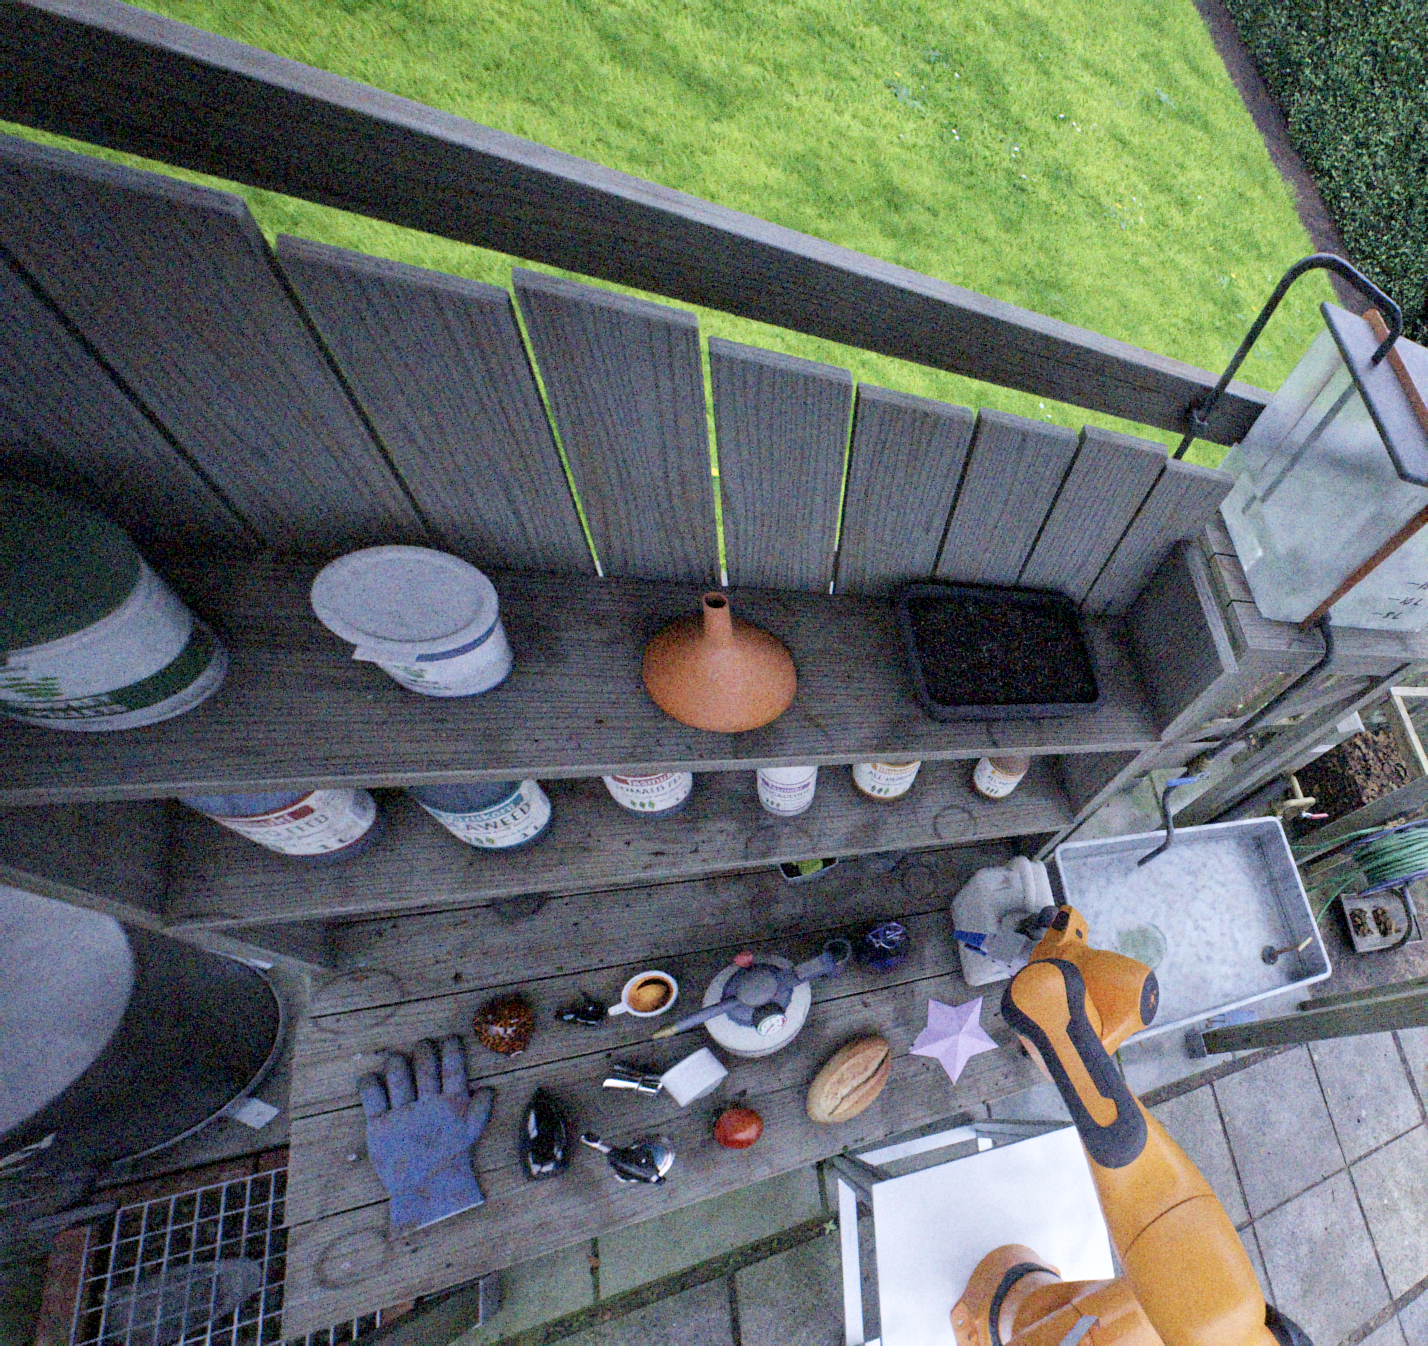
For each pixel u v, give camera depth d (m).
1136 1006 0.813
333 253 0.382
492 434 0.488
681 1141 0.977
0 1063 0.741
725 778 0.908
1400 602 1.151
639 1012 0.967
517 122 2.454
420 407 0.459
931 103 3.788
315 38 2.233
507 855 0.766
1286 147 6.646
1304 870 2.971
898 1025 1.173
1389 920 2.997
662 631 0.622
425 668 0.496
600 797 0.831
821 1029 1.115
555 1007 0.967
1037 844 1.301
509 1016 0.908
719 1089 1.021
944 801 1.047
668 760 0.598
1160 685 0.883
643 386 0.486
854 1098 1.037
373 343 0.419
